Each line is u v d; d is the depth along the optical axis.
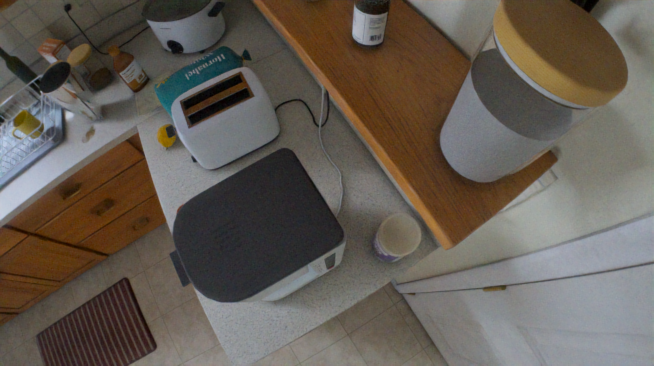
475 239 0.602
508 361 0.715
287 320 0.688
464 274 0.701
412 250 0.615
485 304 0.697
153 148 0.862
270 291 0.465
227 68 0.853
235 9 1.111
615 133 0.233
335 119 0.899
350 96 0.334
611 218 0.277
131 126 0.895
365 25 0.325
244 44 1.026
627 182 0.241
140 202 1.302
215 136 0.701
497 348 0.747
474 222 0.280
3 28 0.718
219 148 0.748
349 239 0.765
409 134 0.316
